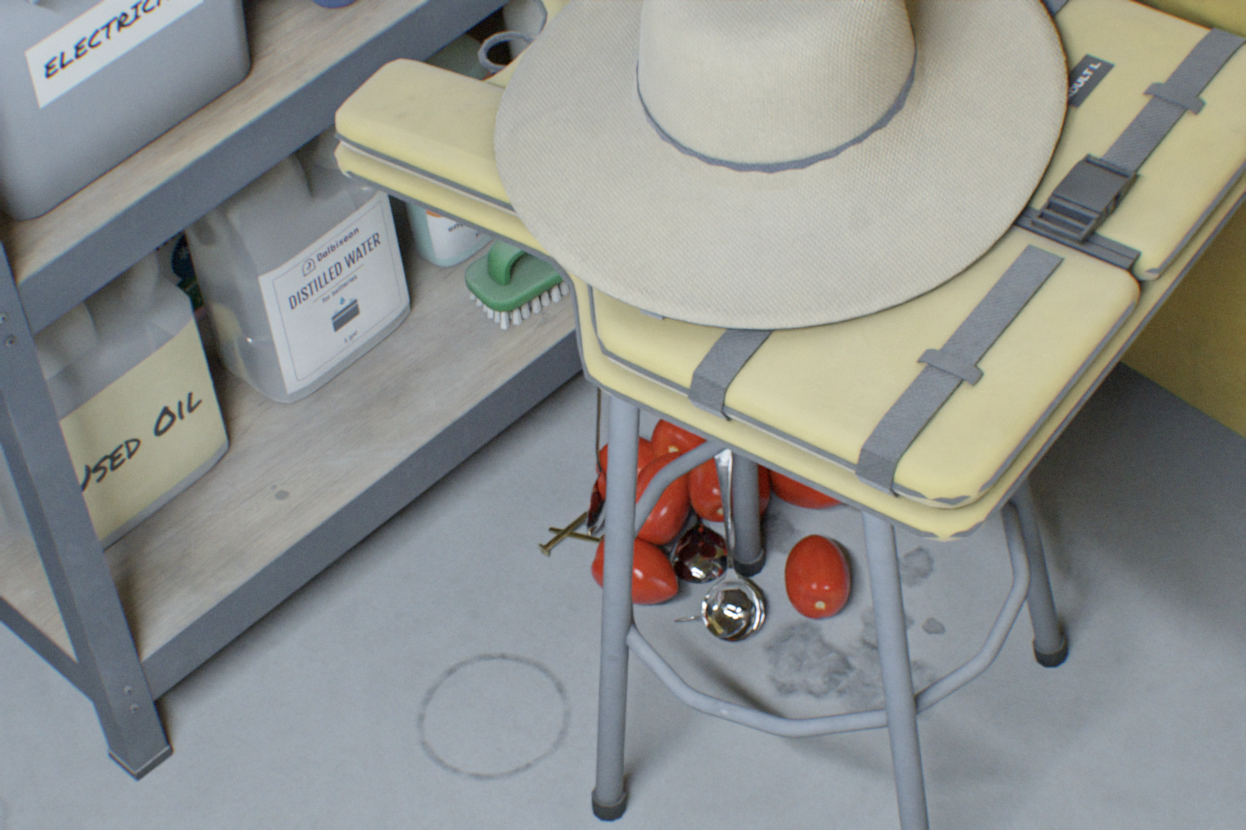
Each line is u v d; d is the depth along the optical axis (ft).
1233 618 8.836
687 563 9.117
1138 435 9.321
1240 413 8.927
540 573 9.198
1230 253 8.536
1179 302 8.839
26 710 9.044
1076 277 6.671
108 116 7.688
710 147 6.773
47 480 7.971
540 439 9.546
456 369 9.223
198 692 9.028
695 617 9.012
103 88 7.623
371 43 8.044
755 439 6.612
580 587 9.148
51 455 7.936
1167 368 9.066
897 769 7.910
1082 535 9.091
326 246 8.917
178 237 9.195
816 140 6.737
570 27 7.331
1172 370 9.053
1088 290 6.644
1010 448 6.417
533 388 9.277
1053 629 8.677
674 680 7.981
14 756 8.937
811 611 8.903
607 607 8.014
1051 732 8.641
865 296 6.655
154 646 8.641
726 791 8.620
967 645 8.869
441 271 9.499
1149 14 7.204
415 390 9.184
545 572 9.199
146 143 7.839
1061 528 9.116
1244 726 8.586
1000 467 6.399
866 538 7.431
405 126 7.191
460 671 8.987
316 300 8.999
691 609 9.054
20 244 7.668
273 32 8.101
